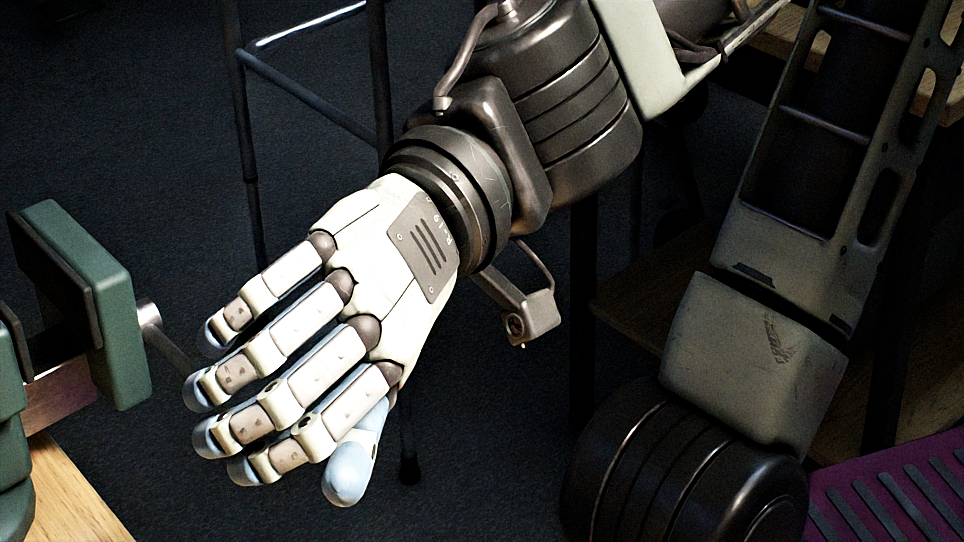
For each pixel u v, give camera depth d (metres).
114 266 0.740
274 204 2.828
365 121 3.121
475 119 0.566
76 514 0.777
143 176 2.947
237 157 3.002
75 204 2.858
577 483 0.855
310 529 2.039
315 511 2.071
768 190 1.995
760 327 0.824
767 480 0.806
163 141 3.076
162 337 0.800
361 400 0.492
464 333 2.432
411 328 0.508
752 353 0.825
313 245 0.494
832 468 1.195
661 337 1.983
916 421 1.810
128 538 0.760
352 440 0.498
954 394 1.853
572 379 2.156
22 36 3.592
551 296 0.631
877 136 0.807
